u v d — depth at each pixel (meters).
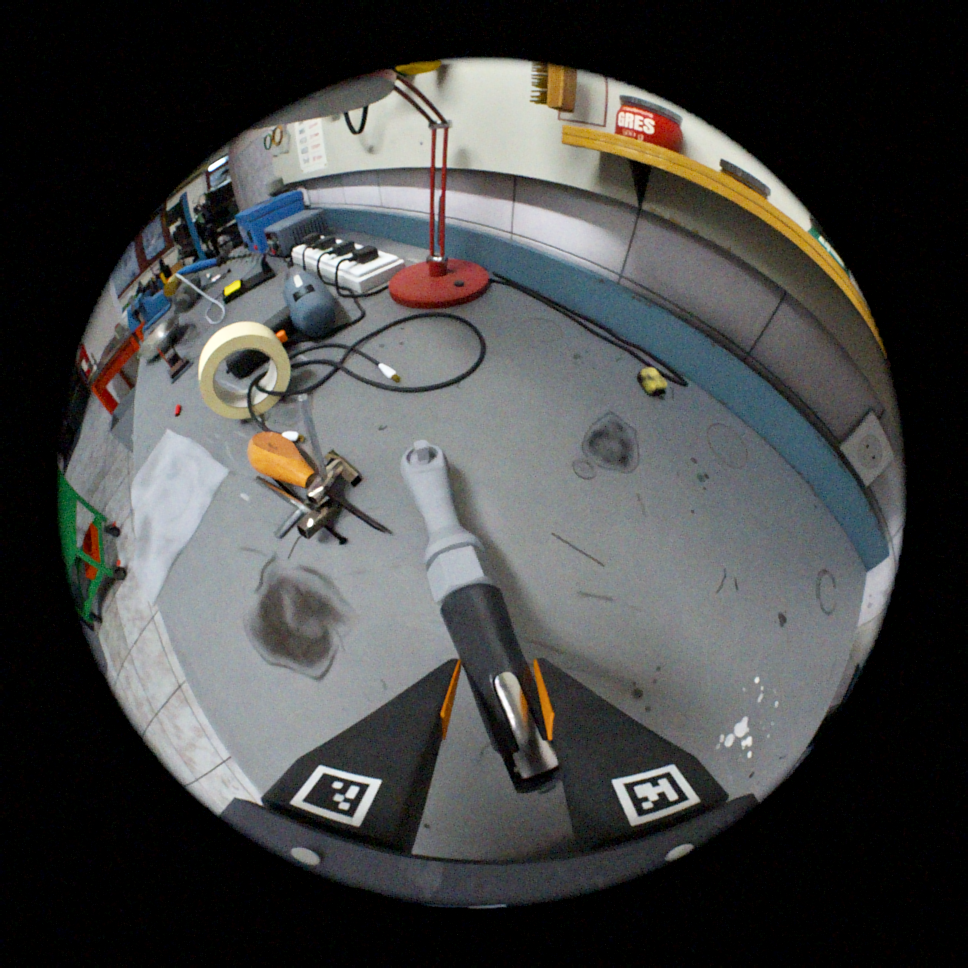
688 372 0.361
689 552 0.255
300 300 0.346
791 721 0.152
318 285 0.369
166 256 2.227
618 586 0.243
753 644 0.207
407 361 0.369
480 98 0.205
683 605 0.232
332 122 0.333
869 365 0.123
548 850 0.131
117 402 1.580
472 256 0.491
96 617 0.726
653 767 0.053
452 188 0.408
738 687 0.189
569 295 0.421
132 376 1.567
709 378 0.341
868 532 0.206
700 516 0.272
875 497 0.188
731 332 0.287
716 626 0.220
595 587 0.243
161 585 0.223
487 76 0.156
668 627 0.224
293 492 0.283
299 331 0.386
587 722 0.083
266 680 0.197
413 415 0.327
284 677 0.201
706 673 0.201
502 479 0.291
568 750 0.070
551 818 0.150
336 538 0.256
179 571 0.235
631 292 0.348
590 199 0.293
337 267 0.430
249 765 0.153
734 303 0.260
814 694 0.159
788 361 0.245
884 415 0.134
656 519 0.271
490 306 0.432
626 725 0.077
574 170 0.249
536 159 0.263
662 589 0.240
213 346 0.238
